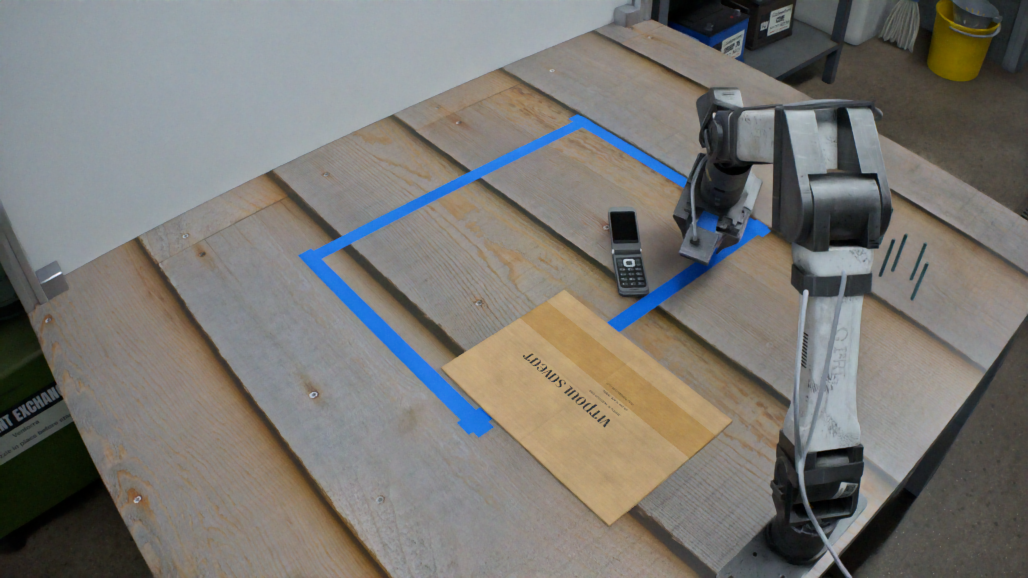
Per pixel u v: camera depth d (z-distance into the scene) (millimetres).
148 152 1145
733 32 2597
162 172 1181
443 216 1237
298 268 1154
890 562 1594
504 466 918
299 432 948
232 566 816
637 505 880
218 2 1093
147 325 1071
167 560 816
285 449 930
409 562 829
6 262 1018
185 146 1187
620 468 911
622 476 903
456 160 1342
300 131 1327
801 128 700
